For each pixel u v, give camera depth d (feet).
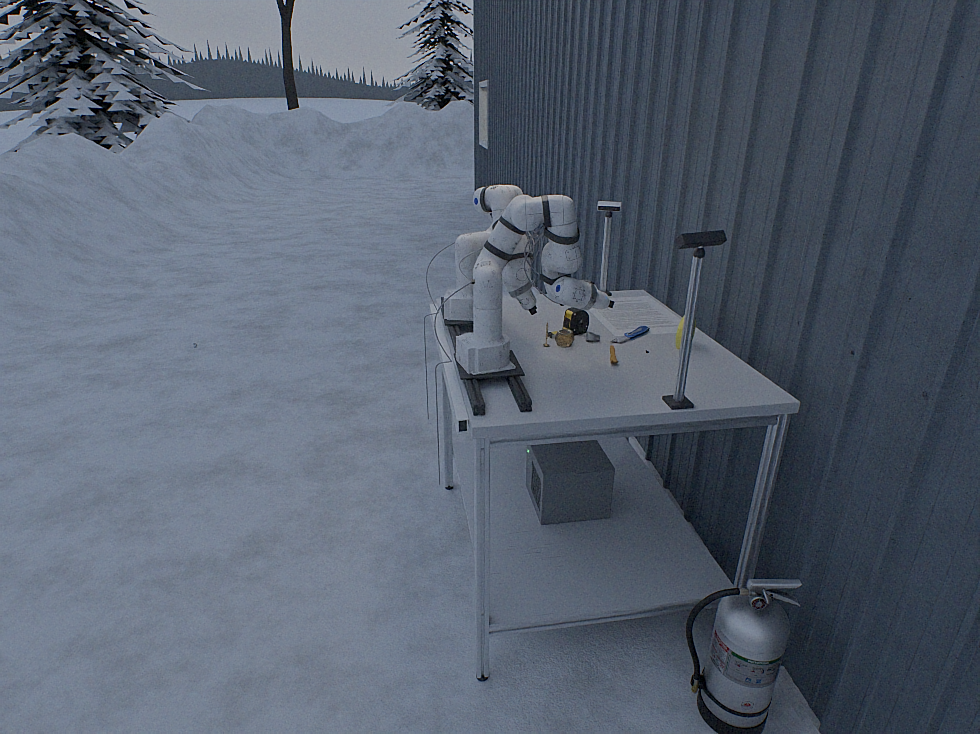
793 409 5.207
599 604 5.924
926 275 4.082
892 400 4.427
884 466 4.520
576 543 6.745
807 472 5.466
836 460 5.022
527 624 5.759
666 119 8.119
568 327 6.613
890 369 4.433
